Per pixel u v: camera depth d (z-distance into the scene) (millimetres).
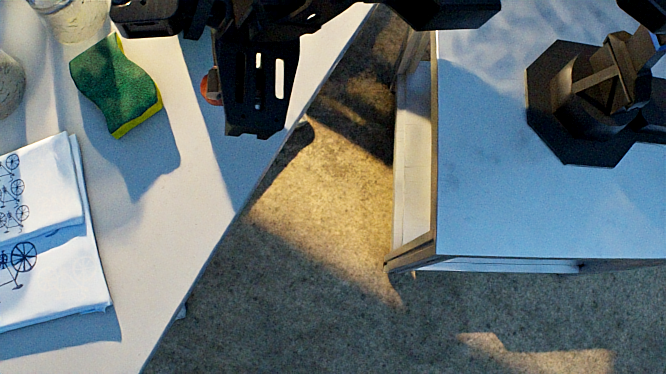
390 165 1345
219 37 372
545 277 1304
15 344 525
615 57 663
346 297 1279
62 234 545
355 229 1311
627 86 638
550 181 770
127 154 573
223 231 561
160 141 578
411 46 1104
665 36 500
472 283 1295
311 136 1352
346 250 1301
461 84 794
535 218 758
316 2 303
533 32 818
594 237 756
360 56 1400
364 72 1391
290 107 590
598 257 750
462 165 769
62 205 543
